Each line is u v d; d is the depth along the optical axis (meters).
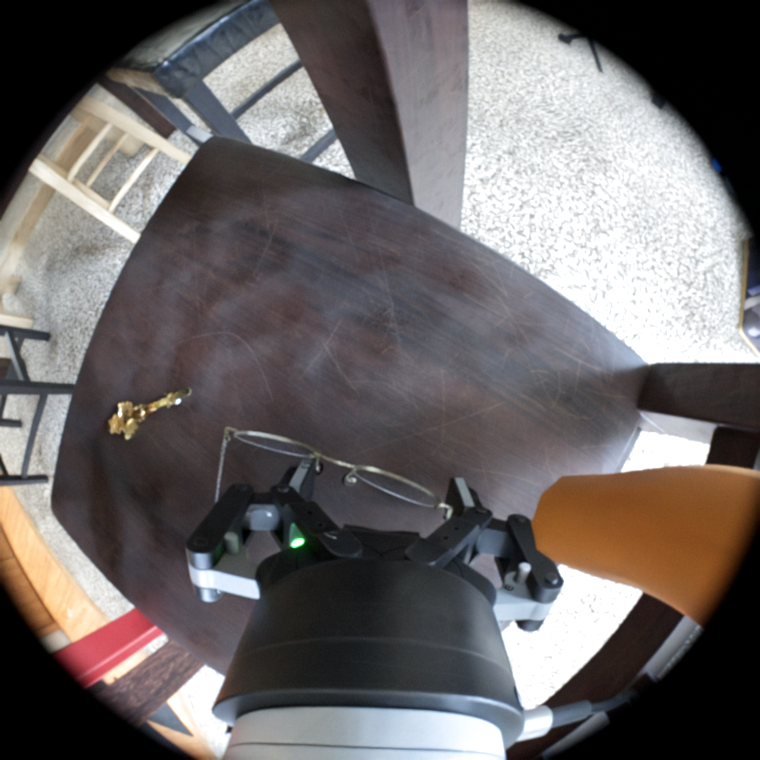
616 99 0.739
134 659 1.007
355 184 0.241
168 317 0.265
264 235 0.252
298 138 0.921
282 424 0.246
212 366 0.257
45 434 1.093
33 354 1.127
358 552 0.118
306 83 0.930
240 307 0.254
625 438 0.204
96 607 1.036
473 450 0.223
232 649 0.250
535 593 0.113
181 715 0.970
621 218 0.756
